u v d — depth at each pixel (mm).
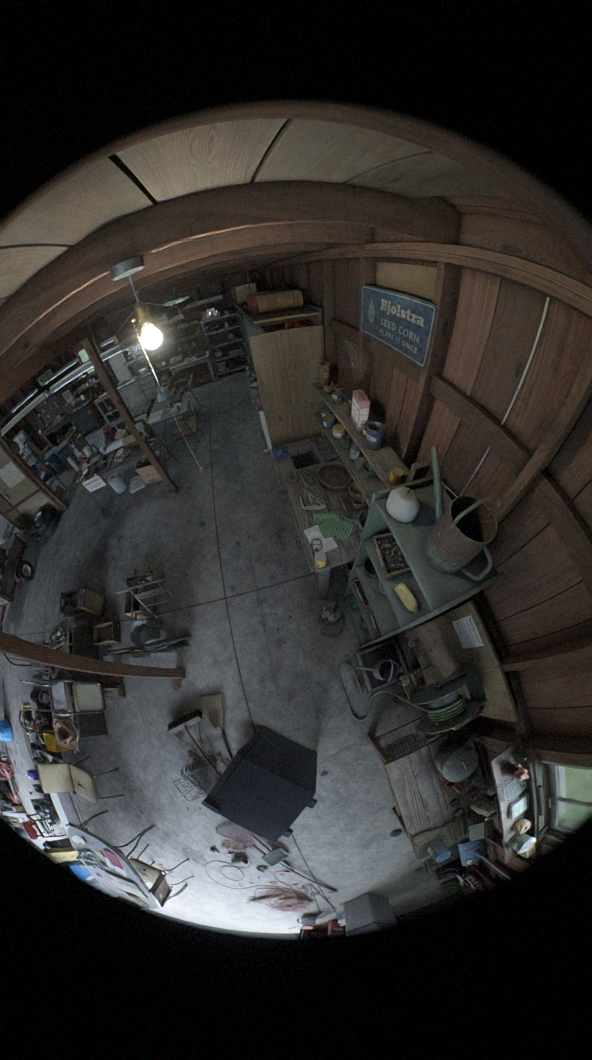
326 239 675
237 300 2434
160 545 2899
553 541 528
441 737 947
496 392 610
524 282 241
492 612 888
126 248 258
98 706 1534
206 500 3244
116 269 285
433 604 723
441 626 1205
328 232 641
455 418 872
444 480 1085
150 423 3330
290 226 596
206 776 1316
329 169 148
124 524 3170
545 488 502
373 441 1291
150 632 2049
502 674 700
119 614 2387
